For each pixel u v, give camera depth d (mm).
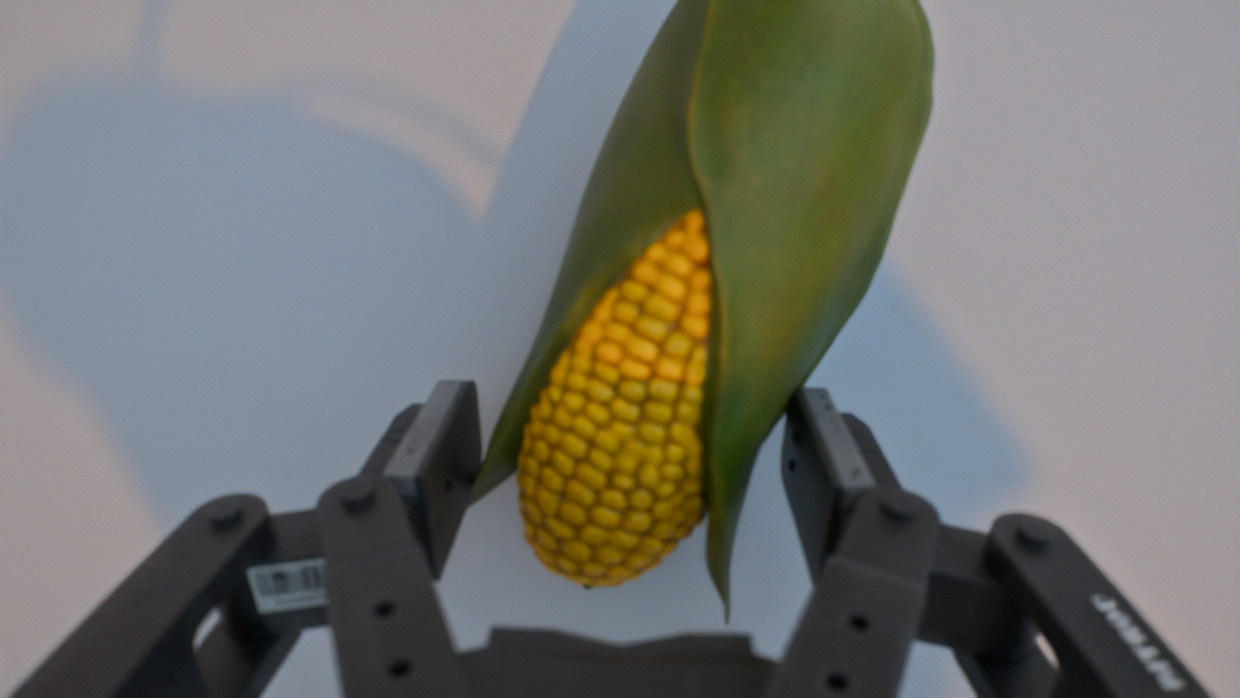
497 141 177
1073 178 164
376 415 175
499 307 174
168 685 75
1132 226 163
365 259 178
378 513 96
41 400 184
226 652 95
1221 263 160
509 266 175
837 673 66
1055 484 161
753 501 167
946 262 166
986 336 164
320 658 173
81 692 65
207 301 181
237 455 178
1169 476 158
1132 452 160
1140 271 162
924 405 165
